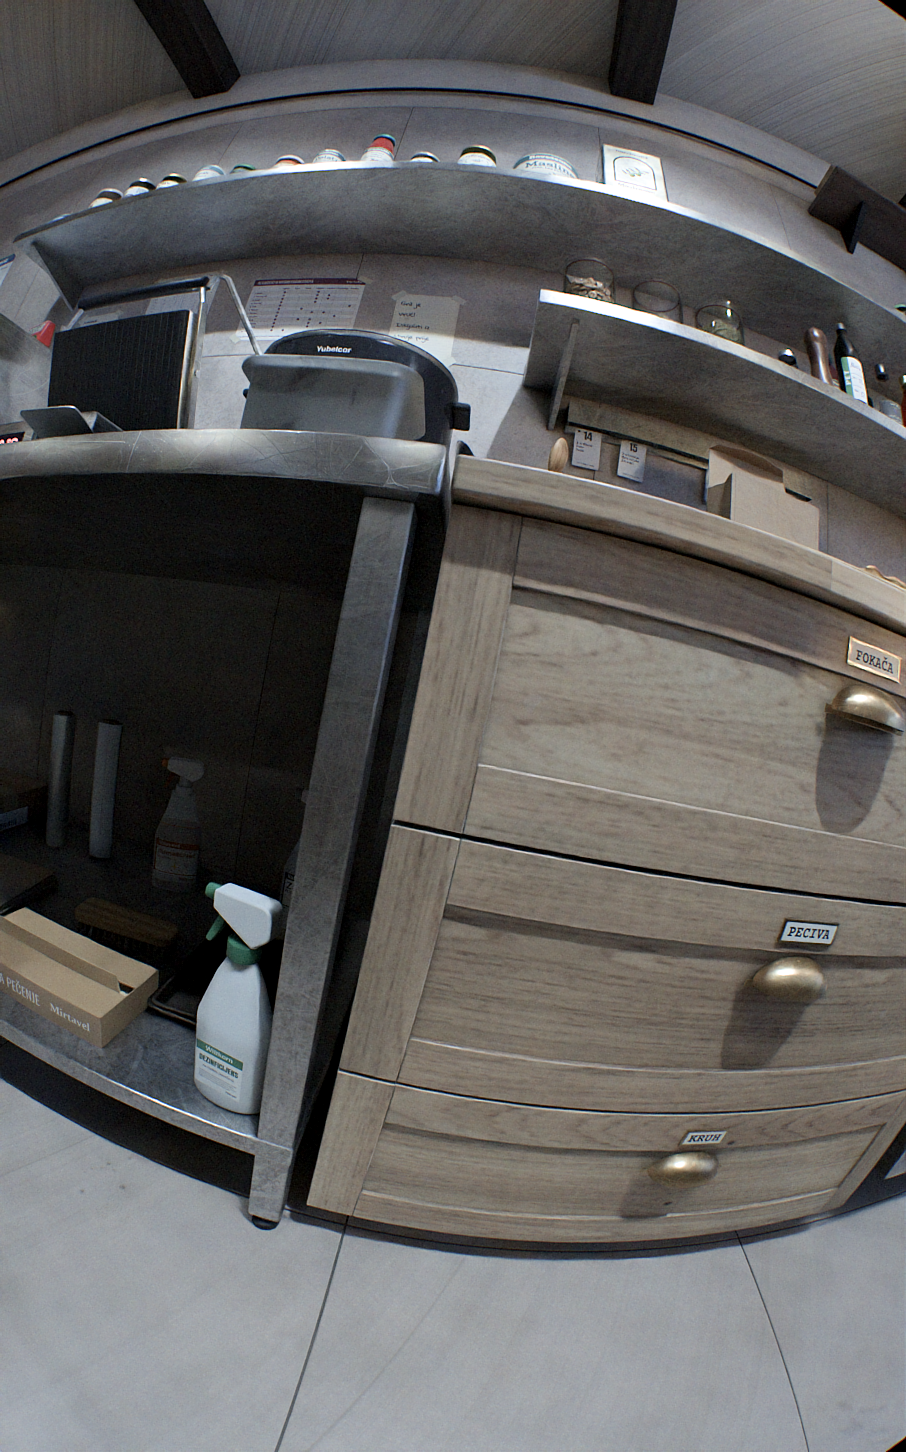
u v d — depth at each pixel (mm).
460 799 396
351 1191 443
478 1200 428
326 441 361
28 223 1153
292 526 518
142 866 1064
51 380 773
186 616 1129
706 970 378
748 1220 371
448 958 413
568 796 384
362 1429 192
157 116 1040
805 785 354
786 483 860
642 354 735
